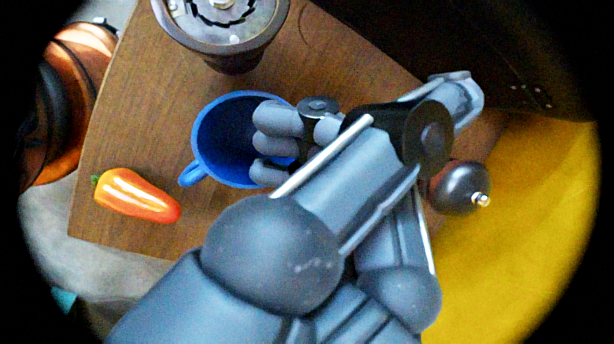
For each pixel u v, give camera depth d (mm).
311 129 71
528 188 290
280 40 238
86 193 243
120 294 1173
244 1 99
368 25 225
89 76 466
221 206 285
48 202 934
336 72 262
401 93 288
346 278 69
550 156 278
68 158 483
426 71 257
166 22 90
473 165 177
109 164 240
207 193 276
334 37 249
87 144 228
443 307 325
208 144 206
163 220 218
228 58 107
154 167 252
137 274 1155
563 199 248
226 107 245
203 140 193
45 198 925
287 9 99
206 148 198
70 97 444
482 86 220
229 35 101
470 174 173
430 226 377
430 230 381
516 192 303
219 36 101
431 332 322
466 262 326
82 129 472
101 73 525
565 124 270
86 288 1115
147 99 228
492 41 150
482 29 145
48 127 345
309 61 252
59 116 421
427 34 189
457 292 318
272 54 241
